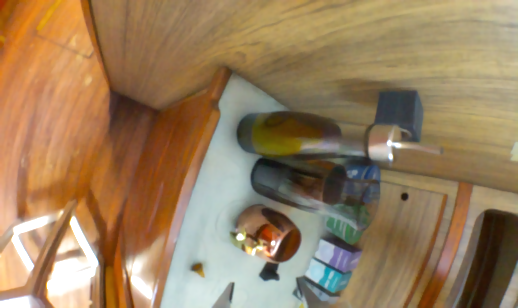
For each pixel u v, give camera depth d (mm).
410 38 130
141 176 681
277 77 295
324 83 265
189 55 303
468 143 226
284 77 288
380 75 198
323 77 251
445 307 461
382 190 557
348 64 205
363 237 550
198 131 277
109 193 877
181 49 288
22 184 558
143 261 358
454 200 386
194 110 379
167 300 287
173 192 278
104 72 510
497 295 277
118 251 731
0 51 352
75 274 655
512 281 190
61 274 685
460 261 321
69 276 632
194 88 466
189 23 215
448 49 116
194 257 315
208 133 270
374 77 207
